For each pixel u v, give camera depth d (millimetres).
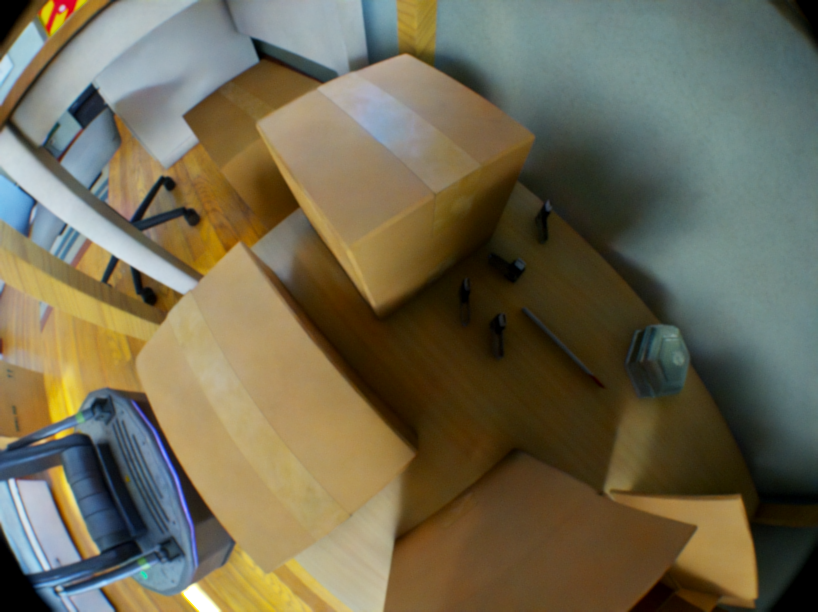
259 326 270
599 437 314
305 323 292
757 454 252
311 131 227
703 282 300
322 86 253
